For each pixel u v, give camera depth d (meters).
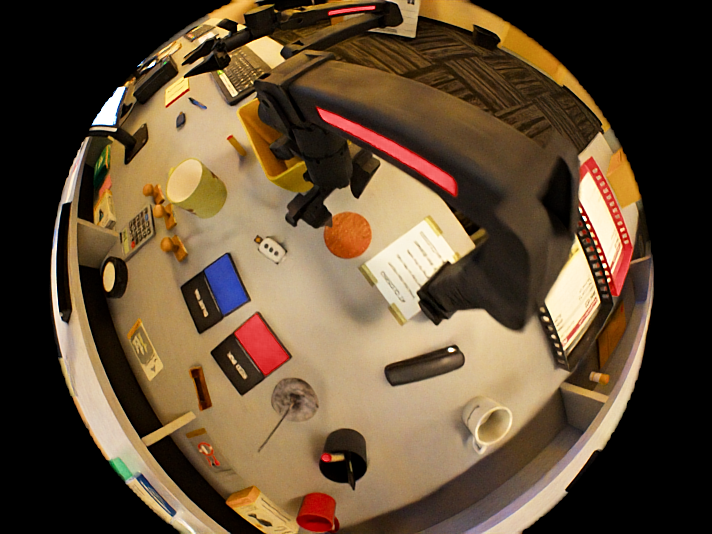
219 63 0.334
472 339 0.531
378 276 0.547
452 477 0.505
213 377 0.543
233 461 0.525
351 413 0.528
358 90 0.154
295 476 0.519
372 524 0.498
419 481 0.508
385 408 0.527
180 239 0.570
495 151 0.115
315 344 0.542
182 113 0.593
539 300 0.148
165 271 0.566
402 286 0.544
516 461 0.497
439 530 0.452
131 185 0.594
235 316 0.551
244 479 0.520
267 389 0.538
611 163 0.525
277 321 0.548
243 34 0.322
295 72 0.180
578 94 1.404
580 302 0.512
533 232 0.098
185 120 0.602
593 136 1.530
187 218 0.573
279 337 0.545
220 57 0.319
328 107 0.170
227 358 0.543
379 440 0.521
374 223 0.555
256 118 0.463
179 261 0.551
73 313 0.282
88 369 0.272
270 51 0.614
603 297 0.519
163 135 0.603
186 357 0.548
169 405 0.541
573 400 0.444
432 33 1.657
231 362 0.542
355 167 0.402
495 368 0.524
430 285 0.389
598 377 0.453
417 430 0.520
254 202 0.568
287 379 0.516
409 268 0.546
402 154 0.158
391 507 0.503
